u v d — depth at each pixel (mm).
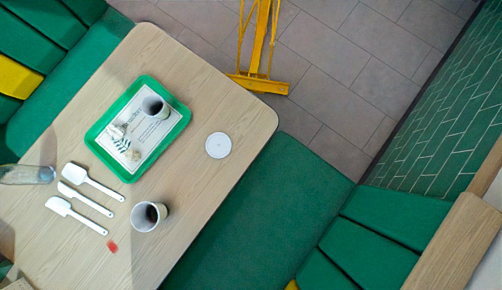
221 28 1820
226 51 1790
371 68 1730
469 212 580
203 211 893
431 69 1713
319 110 1699
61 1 1162
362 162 1635
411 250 694
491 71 1059
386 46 1751
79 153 943
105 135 946
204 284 1122
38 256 891
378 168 1464
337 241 953
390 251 708
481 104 970
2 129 1285
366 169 1627
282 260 1133
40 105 1294
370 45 1756
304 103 1710
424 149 1133
